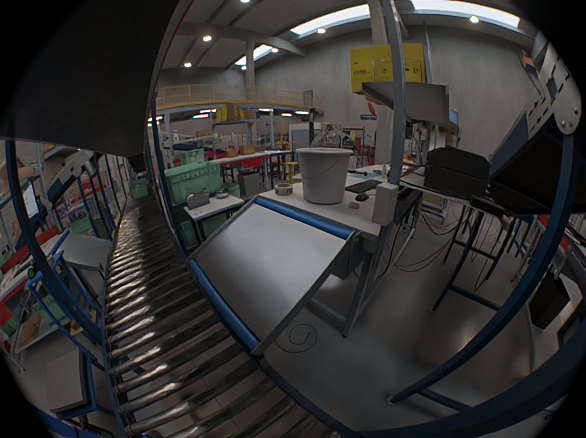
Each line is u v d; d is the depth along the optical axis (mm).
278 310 553
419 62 783
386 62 966
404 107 417
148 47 193
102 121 512
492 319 268
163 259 1099
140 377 392
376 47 931
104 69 162
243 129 19691
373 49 959
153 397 342
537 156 211
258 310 571
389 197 499
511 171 460
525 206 666
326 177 843
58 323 389
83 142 618
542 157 187
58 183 849
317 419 365
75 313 351
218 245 874
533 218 882
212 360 542
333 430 327
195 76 12741
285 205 971
